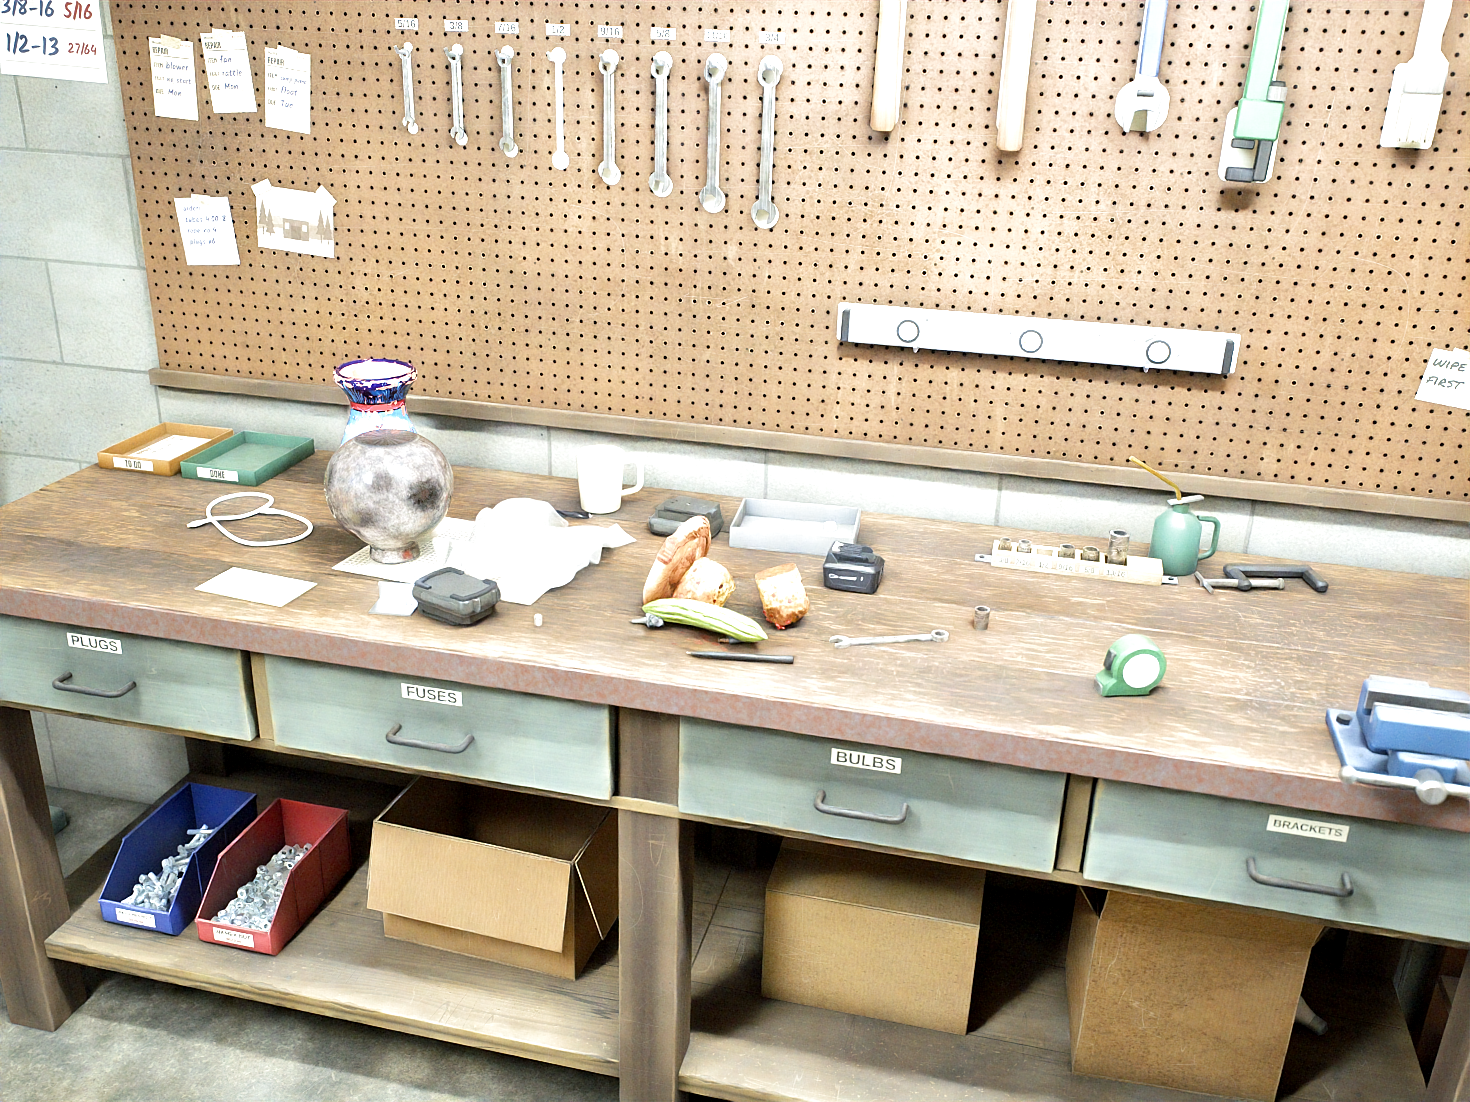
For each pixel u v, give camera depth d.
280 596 1.911
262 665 1.910
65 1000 2.351
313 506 2.252
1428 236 1.935
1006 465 2.201
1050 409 2.160
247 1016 2.384
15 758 2.160
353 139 2.275
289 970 2.229
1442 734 1.468
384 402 2.148
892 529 2.234
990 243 2.086
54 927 2.300
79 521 2.160
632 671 1.736
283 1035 2.343
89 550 2.050
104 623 1.899
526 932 2.159
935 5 1.979
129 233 2.465
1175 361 2.059
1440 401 2.013
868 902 2.094
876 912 2.086
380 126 2.255
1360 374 2.027
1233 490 2.127
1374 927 1.646
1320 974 2.298
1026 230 2.066
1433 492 2.065
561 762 1.826
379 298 2.374
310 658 1.833
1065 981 2.262
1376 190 1.929
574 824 2.483
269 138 2.311
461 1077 2.265
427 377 2.409
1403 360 2.005
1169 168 1.984
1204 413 2.104
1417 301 1.970
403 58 2.184
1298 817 1.596
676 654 1.785
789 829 1.777
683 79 2.106
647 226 2.208
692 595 1.846
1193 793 1.617
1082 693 1.717
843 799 1.739
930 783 1.699
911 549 2.155
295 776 2.776
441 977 2.225
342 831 2.442
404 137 2.252
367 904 2.235
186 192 2.388
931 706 1.673
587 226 2.233
